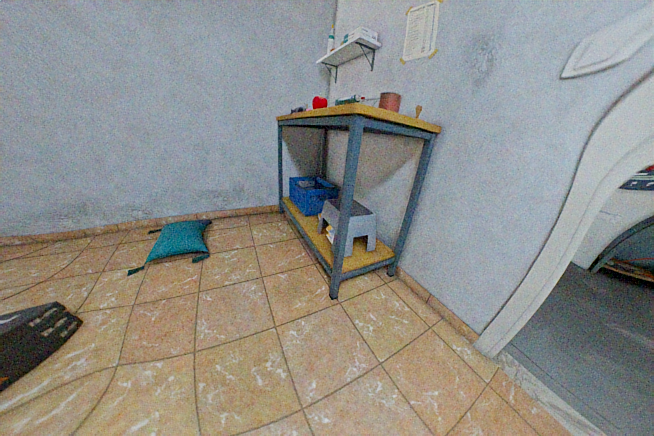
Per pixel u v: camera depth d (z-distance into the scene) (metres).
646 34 0.269
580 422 0.415
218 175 1.439
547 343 0.676
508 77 0.486
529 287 0.527
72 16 0.637
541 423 0.403
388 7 0.835
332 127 1.502
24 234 0.828
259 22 1.076
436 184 0.835
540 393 0.474
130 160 1.060
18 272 0.669
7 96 0.653
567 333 0.703
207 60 1.050
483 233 0.676
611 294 0.995
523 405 0.449
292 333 0.741
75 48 0.663
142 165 1.121
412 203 0.908
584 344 0.637
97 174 0.945
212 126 1.265
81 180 0.883
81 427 0.328
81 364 0.415
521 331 0.777
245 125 1.377
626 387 0.512
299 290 0.961
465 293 0.766
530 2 0.358
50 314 0.437
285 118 1.191
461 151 0.707
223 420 0.424
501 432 0.391
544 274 0.481
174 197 1.333
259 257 1.165
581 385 0.493
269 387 0.546
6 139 0.690
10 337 0.384
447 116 0.730
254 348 0.661
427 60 0.745
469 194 0.707
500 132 0.565
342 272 0.893
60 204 0.852
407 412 0.504
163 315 0.698
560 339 0.678
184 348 0.600
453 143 0.731
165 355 0.553
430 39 0.698
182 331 0.659
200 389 0.489
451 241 0.805
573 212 0.388
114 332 0.543
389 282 1.087
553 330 0.742
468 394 0.539
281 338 0.715
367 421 0.481
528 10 0.363
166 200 1.309
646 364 0.596
